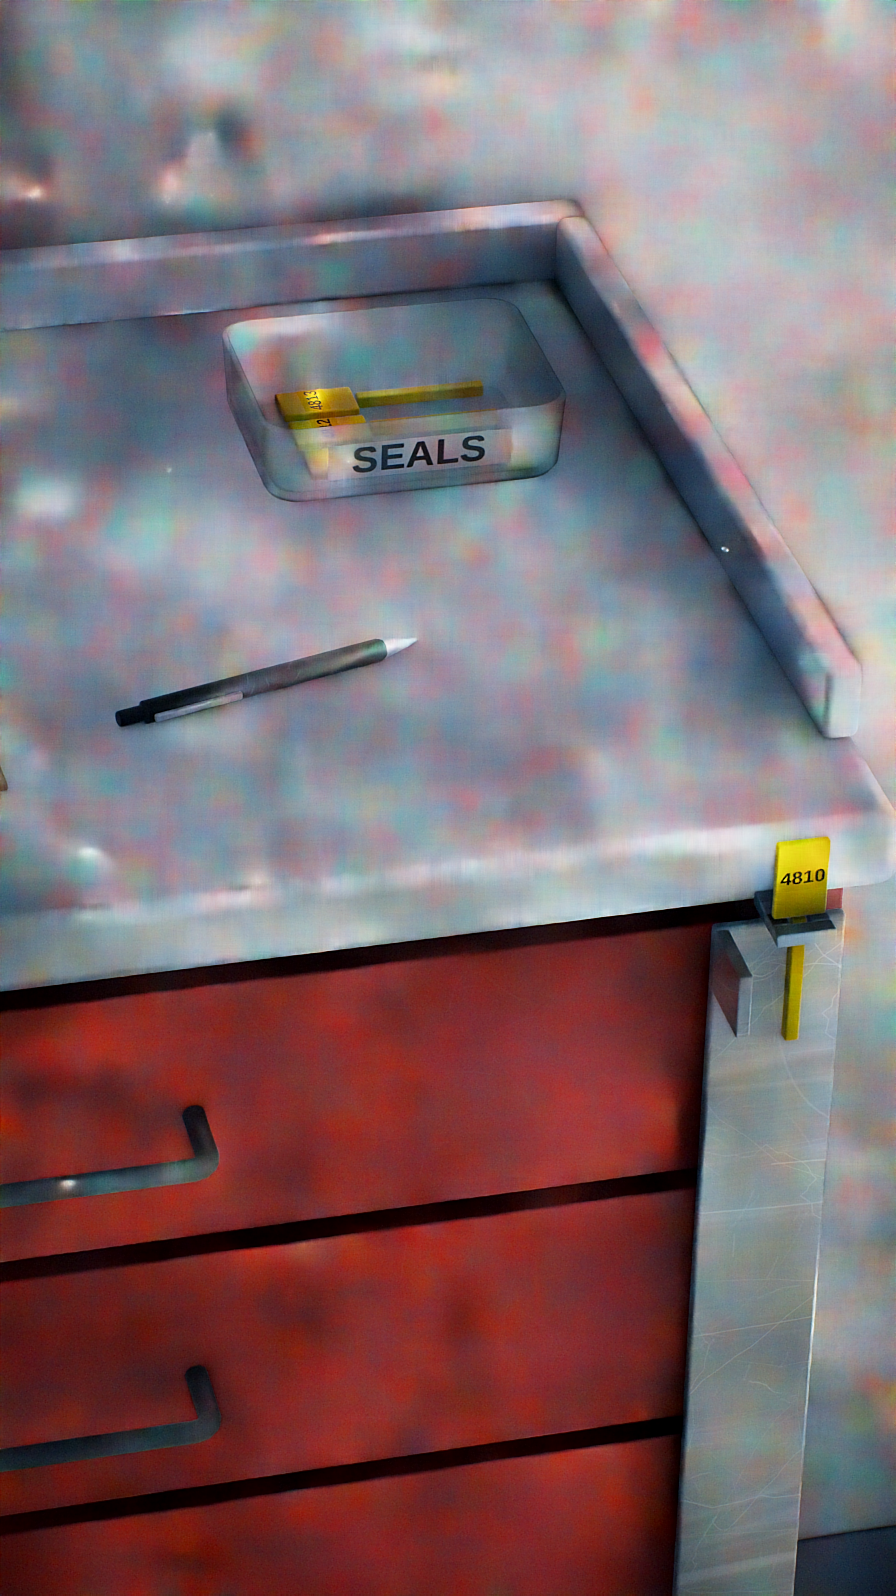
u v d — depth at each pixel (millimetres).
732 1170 1998
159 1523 2041
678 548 2107
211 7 2253
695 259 2389
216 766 1950
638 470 2166
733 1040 1961
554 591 2074
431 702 1995
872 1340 2808
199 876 1882
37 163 2274
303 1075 1932
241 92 2280
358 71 2289
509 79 2311
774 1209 2015
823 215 2393
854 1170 2734
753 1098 1980
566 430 2197
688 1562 2112
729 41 2329
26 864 1886
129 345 2259
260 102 2285
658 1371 2064
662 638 2042
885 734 2575
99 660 2018
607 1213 2010
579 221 2301
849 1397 2828
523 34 2300
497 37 2297
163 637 2035
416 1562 2089
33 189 2281
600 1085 1972
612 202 2360
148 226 2306
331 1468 2063
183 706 1977
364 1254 1990
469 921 1903
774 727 1983
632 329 2207
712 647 2036
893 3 2339
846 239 2404
